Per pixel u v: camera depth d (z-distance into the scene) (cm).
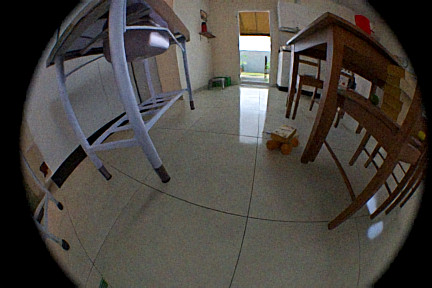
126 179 55.5
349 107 28.0
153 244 30.4
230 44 222.1
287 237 31.7
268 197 46.7
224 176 57.7
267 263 25.4
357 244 16.8
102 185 49.6
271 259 26.3
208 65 242.6
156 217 39.9
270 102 151.2
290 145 64.8
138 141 39.1
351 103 26.4
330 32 19.2
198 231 36.6
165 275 21.3
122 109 114.8
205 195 49.5
